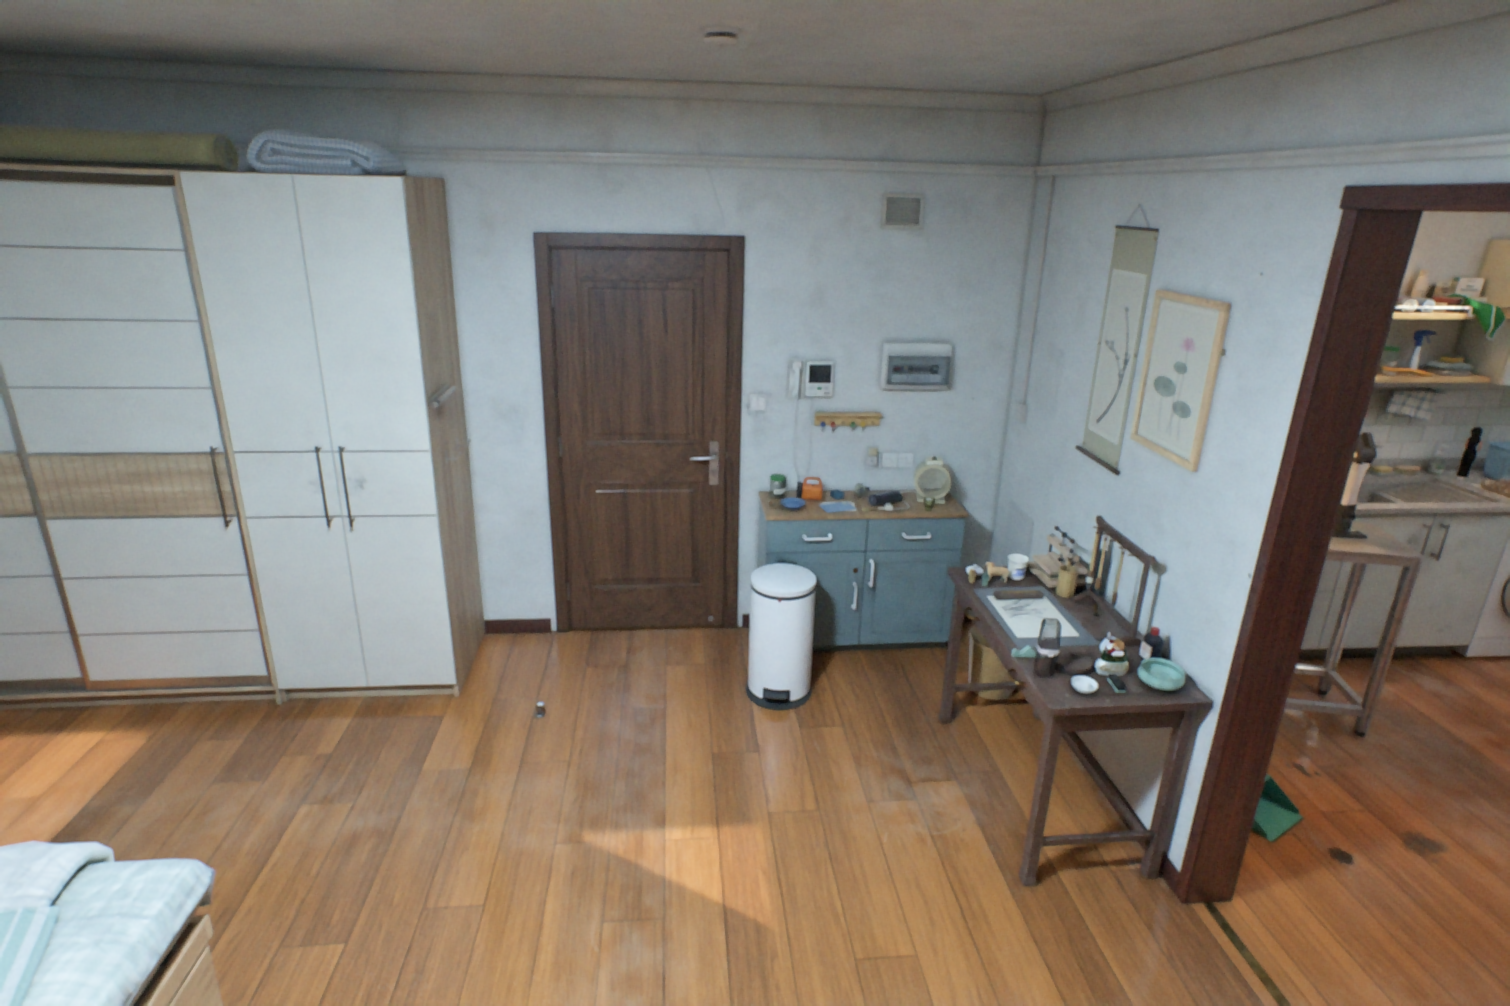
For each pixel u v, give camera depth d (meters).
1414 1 1.907
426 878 2.874
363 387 3.371
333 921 2.699
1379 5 1.971
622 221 3.846
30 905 1.968
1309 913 2.827
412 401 3.409
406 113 3.612
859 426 4.286
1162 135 2.942
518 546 4.327
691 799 3.286
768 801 3.286
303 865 2.916
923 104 3.794
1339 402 2.273
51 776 3.327
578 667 4.173
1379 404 4.515
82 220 3.089
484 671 4.115
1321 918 2.809
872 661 4.294
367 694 3.883
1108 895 2.875
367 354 3.330
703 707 3.877
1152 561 2.875
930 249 4.022
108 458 3.384
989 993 2.509
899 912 2.787
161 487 3.443
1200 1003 2.498
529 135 3.688
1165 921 2.777
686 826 3.144
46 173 3.017
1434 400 4.449
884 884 2.899
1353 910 2.846
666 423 4.189
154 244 3.137
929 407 4.288
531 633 4.478
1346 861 3.052
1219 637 2.659
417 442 3.467
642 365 4.081
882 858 3.014
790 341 4.107
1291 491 2.351
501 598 4.415
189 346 3.270
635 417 4.163
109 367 3.268
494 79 3.577
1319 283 2.234
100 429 3.343
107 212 3.087
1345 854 3.088
